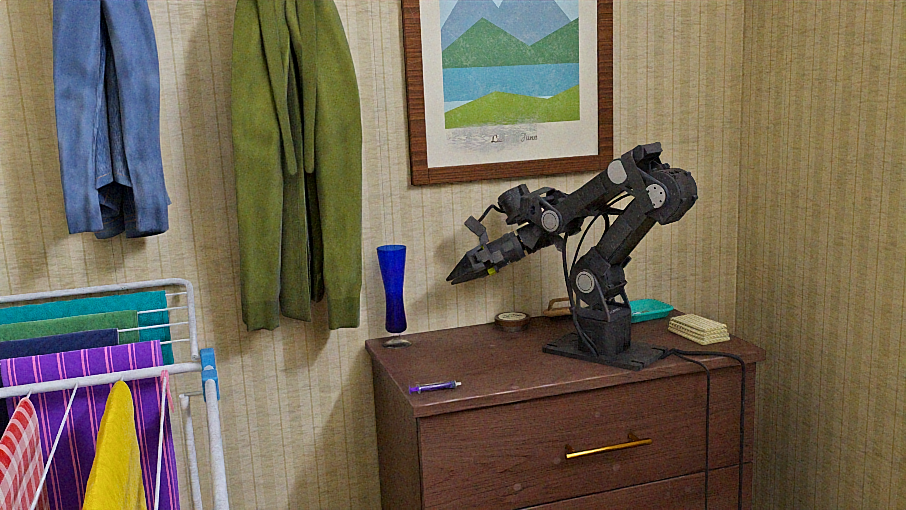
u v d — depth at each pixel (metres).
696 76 1.898
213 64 1.586
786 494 1.940
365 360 1.789
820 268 1.754
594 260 1.558
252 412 1.736
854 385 1.697
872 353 1.642
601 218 1.894
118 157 1.433
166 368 1.354
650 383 1.551
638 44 1.840
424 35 1.683
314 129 1.500
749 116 1.922
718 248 2.003
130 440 1.191
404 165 1.734
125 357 1.376
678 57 1.876
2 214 1.527
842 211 1.678
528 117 1.783
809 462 1.852
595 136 1.838
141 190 1.430
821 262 1.749
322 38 1.476
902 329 1.565
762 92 1.871
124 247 1.600
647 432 1.570
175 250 1.629
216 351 1.690
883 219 1.580
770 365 1.945
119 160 1.433
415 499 1.515
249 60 1.434
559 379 1.496
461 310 1.834
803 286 1.809
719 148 1.952
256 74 1.451
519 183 1.818
